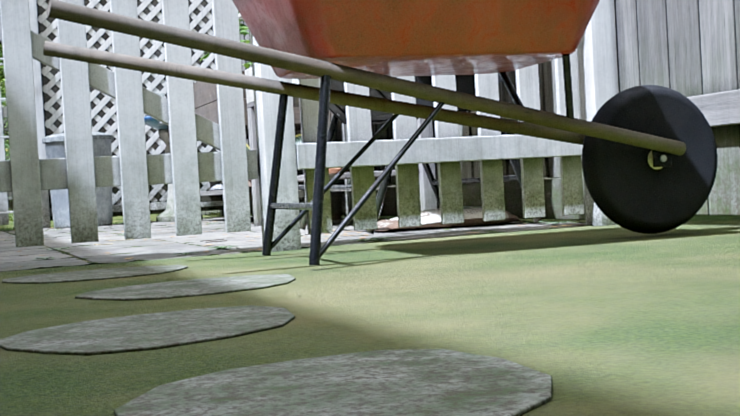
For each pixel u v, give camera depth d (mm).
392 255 2511
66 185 2804
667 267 1818
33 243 2756
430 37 2266
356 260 2412
